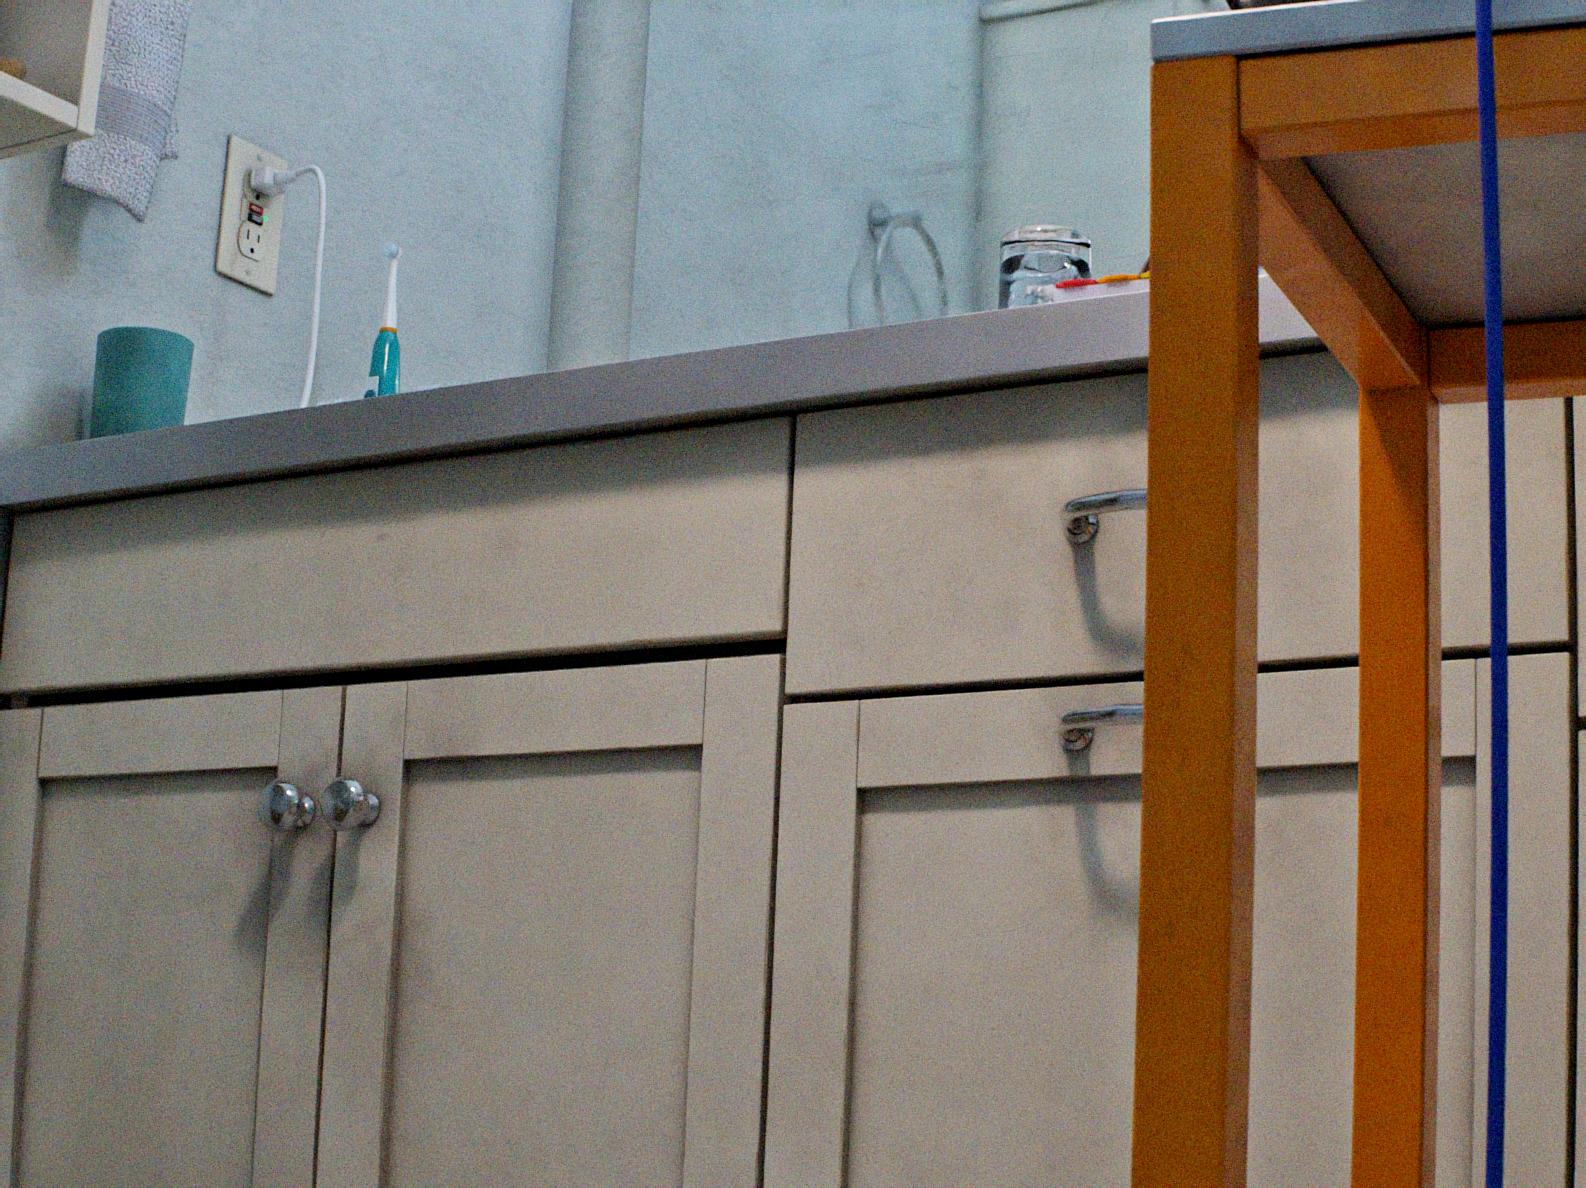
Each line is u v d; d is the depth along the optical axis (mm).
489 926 1763
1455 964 1447
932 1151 1578
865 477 1679
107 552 1987
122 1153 1883
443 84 2539
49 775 1975
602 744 1737
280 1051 1819
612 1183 1680
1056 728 1551
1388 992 1196
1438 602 1245
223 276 2274
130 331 2065
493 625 1797
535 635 1779
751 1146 1628
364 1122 1773
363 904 1807
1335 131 959
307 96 2377
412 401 1836
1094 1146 1529
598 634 1754
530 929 1747
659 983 1691
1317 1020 1479
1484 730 1456
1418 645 1222
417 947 1788
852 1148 1604
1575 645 1454
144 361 2062
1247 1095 923
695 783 1706
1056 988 1560
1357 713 1494
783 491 1706
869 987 1619
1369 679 1227
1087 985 1551
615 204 2642
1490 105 900
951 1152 1572
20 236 2083
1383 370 1222
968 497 1641
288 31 2361
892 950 1616
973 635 1621
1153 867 924
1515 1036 1414
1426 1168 1182
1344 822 1494
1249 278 970
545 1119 1714
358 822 1792
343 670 1867
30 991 1955
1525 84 929
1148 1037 913
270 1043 1824
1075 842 1572
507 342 2596
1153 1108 907
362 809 1789
